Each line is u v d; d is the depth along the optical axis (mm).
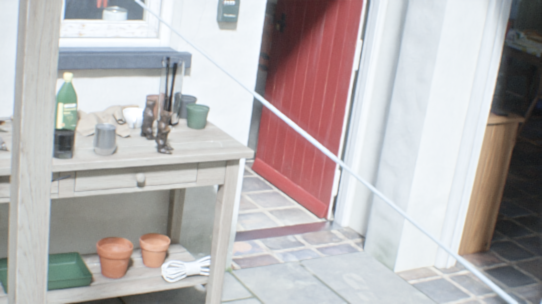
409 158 4379
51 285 3363
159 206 3951
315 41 5068
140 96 3705
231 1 3727
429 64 4206
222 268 3599
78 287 3445
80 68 3467
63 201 3687
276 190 5456
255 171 5684
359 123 4821
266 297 4083
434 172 4439
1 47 3307
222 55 3847
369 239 4698
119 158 3138
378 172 4605
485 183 4761
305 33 5151
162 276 3625
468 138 4419
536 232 5367
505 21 4267
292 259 4529
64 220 3721
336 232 4953
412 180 4375
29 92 1791
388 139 4511
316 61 5073
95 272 3572
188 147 3360
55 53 1791
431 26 4171
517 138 6748
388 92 4680
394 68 4624
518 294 4485
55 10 1758
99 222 3816
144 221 3937
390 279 4447
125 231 3902
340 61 4873
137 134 3425
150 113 3339
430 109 4266
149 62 3621
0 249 3605
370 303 4166
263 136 5633
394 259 4531
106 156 3139
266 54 5712
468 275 4632
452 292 4405
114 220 3853
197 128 3585
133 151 3230
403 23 4536
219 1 3729
